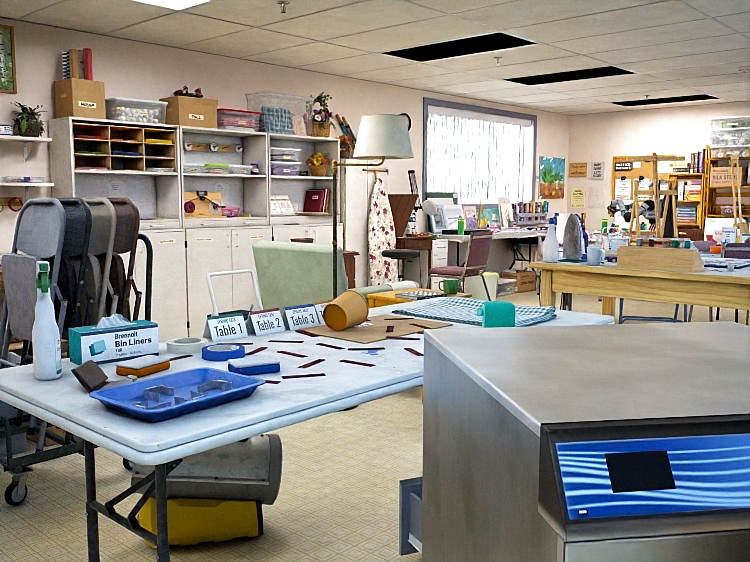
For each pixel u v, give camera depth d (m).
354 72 6.947
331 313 2.261
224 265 5.845
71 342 1.836
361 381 1.656
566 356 1.148
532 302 8.038
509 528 0.913
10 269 2.993
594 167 10.378
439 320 2.475
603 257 3.729
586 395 0.923
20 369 1.768
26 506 2.735
